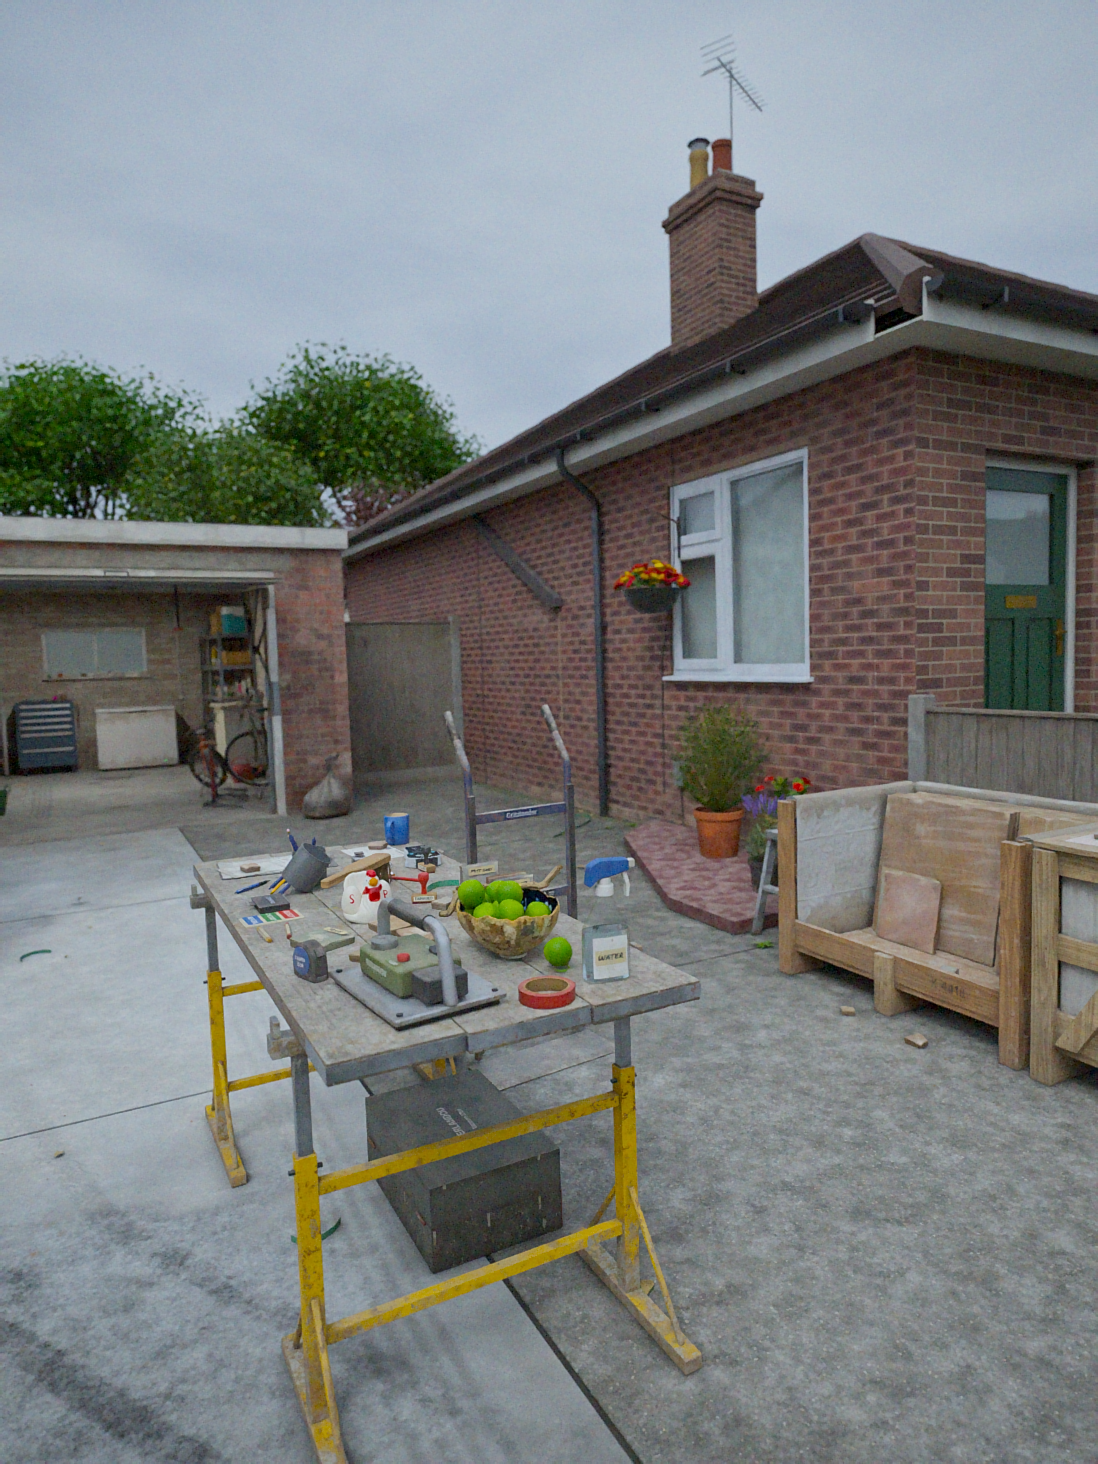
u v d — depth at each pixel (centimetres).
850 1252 209.0
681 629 679.6
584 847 657.0
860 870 404.3
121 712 1239.4
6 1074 315.2
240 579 725.0
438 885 240.7
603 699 770.9
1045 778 420.4
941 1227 217.0
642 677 725.4
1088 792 402.7
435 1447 160.8
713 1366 176.9
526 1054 316.2
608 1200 200.0
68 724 1220.8
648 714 721.7
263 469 1625.1
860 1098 280.0
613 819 764.4
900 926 384.6
